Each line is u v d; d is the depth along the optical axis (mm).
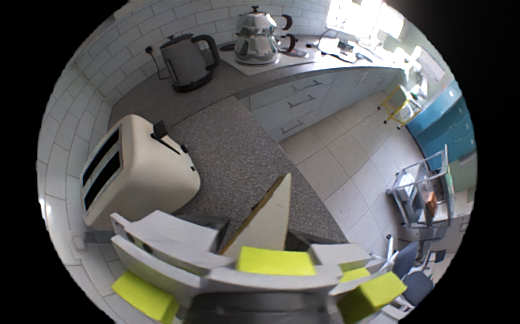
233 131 340
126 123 138
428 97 686
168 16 199
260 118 679
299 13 430
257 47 347
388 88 1537
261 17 226
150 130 169
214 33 470
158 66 485
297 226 265
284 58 462
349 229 1034
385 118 1469
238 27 272
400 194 933
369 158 1258
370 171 1209
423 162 695
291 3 321
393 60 739
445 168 302
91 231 139
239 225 269
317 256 57
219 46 548
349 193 1148
